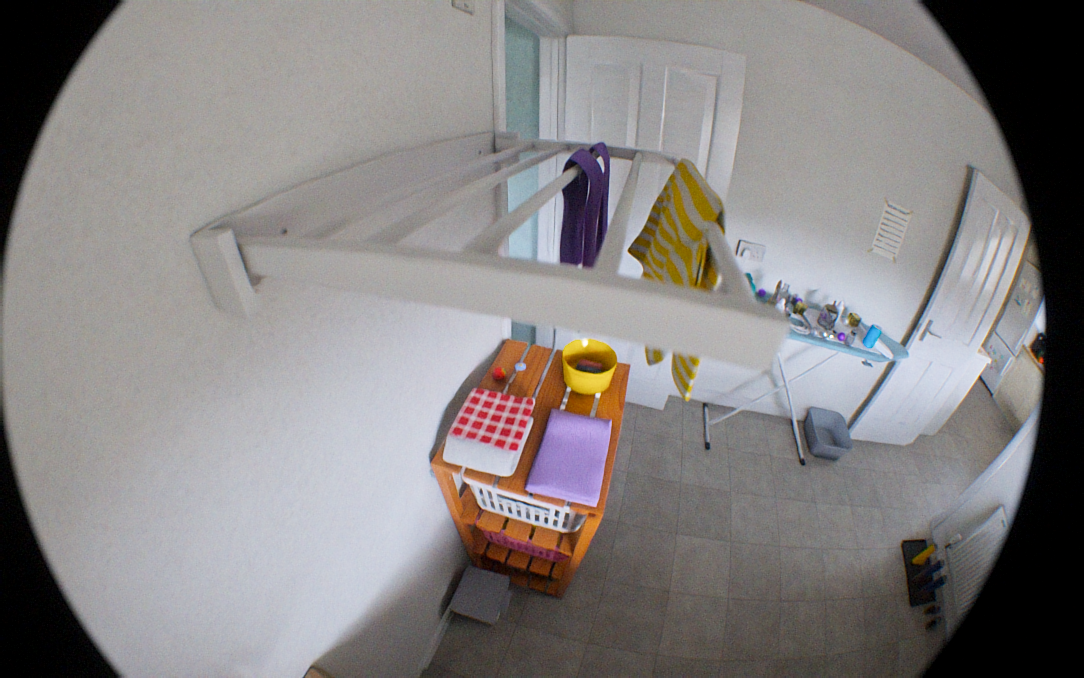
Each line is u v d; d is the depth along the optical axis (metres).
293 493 0.394
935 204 0.846
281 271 0.216
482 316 0.951
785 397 1.886
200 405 0.255
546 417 0.867
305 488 0.417
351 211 0.282
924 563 0.830
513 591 1.260
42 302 0.084
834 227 1.235
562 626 1.127
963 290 0.871
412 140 0.497
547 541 0.876
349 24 0.290
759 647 0.894
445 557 1.012
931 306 1.035
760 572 1.189
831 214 1.209
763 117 1.115
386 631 0.673
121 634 0.098
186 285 0.225
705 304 0.133
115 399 0.160
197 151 0.196
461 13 0.482
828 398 1.753
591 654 1.017
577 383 0.911
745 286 0.162
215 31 0.150
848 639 0.744
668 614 1.120
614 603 1.194
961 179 0.668
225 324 0.277
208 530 0.255
